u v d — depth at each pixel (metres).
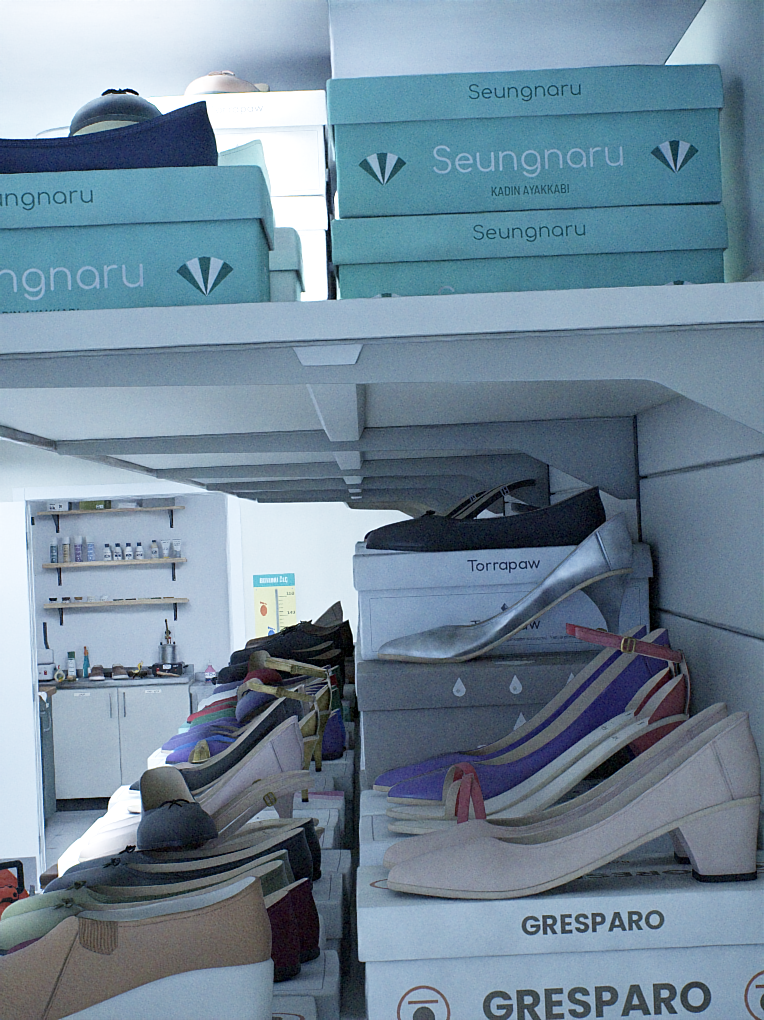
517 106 1.823
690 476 2.164
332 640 5.796
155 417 2.156
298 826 2.363
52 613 16.653
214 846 2.451
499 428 2.568
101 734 16.127
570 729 2.057
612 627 2.354
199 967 1.641
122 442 2.565
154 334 1.349
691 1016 1.535
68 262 1.535
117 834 2.650
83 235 1.535
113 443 2.565
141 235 1.535
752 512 1.829
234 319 1.349
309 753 3.070
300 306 1.350
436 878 1.542
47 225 1.531
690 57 2.113
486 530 2.480
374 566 2.415
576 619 2.423
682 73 1.823
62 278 1.535
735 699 1.955
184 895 2.081
